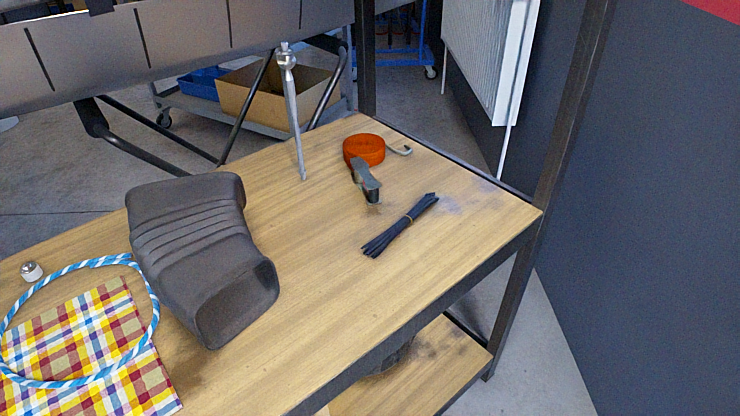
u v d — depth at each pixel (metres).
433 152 0.972
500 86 1.544
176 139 1.294
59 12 3.595
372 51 1.038
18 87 0.664
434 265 0.690
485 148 2.192
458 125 2.529
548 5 1.357
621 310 1.023
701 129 0.738
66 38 0.665
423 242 0.734
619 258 1.031
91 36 0.691
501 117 1.629
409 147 0.951
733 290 0.670
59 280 0.668
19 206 1.960
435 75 3.073
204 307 0.619
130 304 0.626
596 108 1.112
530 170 1.603
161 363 0.546
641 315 0.940
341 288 0.654
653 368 0.891
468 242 0.732
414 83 3.060
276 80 2.478
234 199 0.705
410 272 0.679
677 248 0.817
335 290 0.651
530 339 1.344
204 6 0.795
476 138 2.357
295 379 0.533
